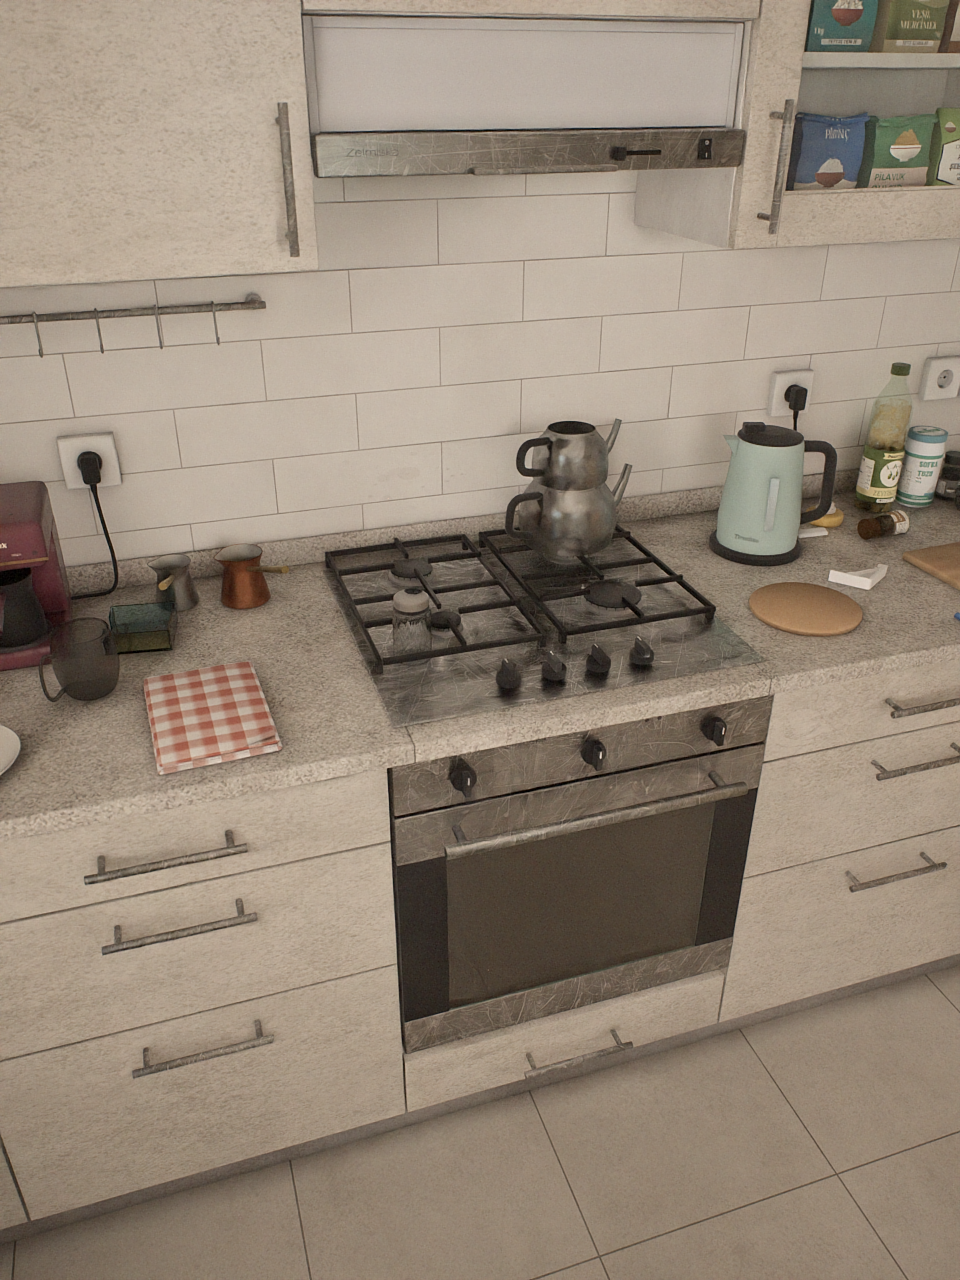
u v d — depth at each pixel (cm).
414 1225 167.1
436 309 168.5
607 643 155.4
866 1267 161.2
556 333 177.1
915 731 167.3
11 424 156.1
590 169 131.6
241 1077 155.2
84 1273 160.4
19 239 117.0
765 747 157.7
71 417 158.4
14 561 141.8
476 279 168.3
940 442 198.8
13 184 114.3
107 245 120.1
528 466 187.4
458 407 177.7
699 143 136.5
